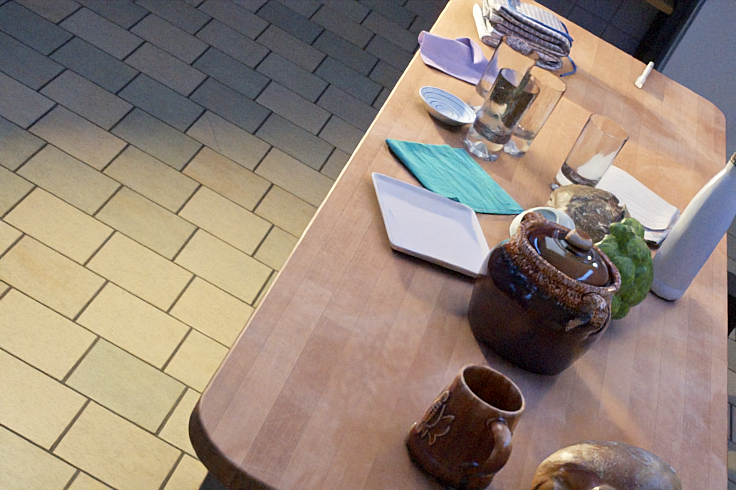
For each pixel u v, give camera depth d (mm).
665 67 5734
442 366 1934
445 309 2060
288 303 1886
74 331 3180
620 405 2068
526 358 2000
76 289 3306
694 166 3014
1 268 3240
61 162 3708
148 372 3185
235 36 4821
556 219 2331
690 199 2850
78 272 3362
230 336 3436
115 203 3670
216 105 4357
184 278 3542
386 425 1767
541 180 2585
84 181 3686
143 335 3283
